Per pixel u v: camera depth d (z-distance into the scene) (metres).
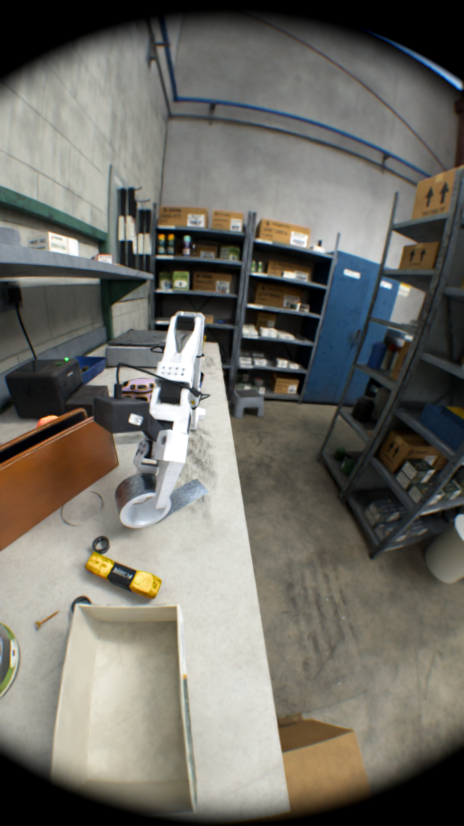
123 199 0.957
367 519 1.210
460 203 0.515
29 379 0.411
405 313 2.627
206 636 0.183
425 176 1.564
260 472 1.660
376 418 1.475
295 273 2.148
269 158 1.642
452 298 0.725
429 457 1.042
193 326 0.354
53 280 0.666
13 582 0.181
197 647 0.172
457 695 0.403
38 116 0.303
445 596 0.819
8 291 0.433
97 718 0.100
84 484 0.318
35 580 0.192
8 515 0.209
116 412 0.209
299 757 0.225
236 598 0.222
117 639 0.164
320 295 2.255
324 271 2.133
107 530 0.274
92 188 0.730
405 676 0.539
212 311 2.519
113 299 1.098
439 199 0.664
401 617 0.771
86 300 0.935
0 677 0.088
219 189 1.809
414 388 1.015
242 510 0.336
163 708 0.119
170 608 0.162
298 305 2.162
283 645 0.714
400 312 2.619
